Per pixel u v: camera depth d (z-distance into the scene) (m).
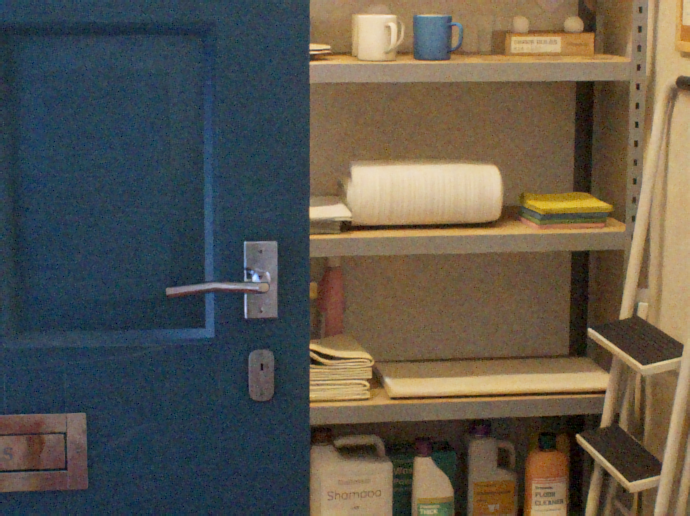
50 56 2.098
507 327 4.100
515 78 3.589
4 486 2.171
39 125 2.108
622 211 3.904
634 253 3.600
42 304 2.147
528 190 4.049
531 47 3.796
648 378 3.753
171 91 2.119
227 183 2.142
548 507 3.840
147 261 2.151
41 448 2.171
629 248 3.691
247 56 2.118
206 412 2.189
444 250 3.630
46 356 2.152
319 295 3.959
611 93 3.963
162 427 2.186
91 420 2.173
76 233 2.134
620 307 3.935
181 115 2.129
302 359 2.193
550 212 3.695
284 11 2.114
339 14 3.909
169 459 2.194
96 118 2.113
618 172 3.926
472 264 4.059
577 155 4.047
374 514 3.789
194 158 2.144
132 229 2.142
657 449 3.706
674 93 3.549
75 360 2.157
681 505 3.301
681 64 3.504
